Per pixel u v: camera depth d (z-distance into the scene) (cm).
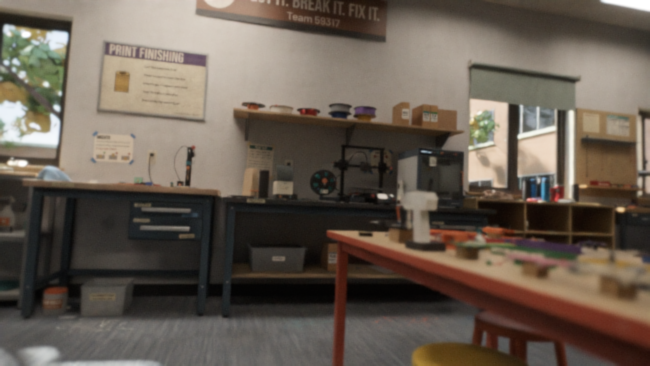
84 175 313.9
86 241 311.6
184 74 335.2
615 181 431.7
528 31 418.4
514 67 405.4
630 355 47.2
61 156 311.0
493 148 413.7
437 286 91.2
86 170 314.5
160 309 283.5
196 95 336.4
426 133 374.3
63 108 323.1
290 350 214.6
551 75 415.9
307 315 285.2
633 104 445.4
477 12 405.4
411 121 381.6
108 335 225.1
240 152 342.8
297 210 285.9
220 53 343.7
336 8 369.5
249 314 281.0
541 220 407.9
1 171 271.1
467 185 391.6
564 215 382.1
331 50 367.0
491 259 91.4
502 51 409.6
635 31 452.0
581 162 422.7
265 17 353.0
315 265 335.5
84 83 317.7
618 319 43.8
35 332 224.6
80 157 314.0
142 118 326.2
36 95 319.5
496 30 409.4
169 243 325.5
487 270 73.0
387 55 379.7
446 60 394.1
